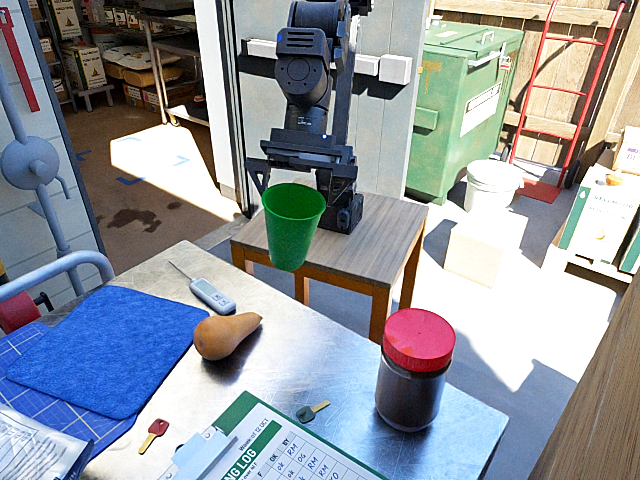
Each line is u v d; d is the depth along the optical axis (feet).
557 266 7.438
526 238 8.427
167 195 9.648
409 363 1.679
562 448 1.241
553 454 1.416
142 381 2.131
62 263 2.591
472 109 8.559
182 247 3.065
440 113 8.137
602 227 6.788
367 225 3.583
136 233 8.423
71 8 13.348
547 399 5.496
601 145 9.684
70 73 13.683
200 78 14.096
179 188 9.916
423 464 1.826
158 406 2.036
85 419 1.967
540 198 9.679
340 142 3.198
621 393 0.741
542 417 5.288
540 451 4.937
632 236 6.706
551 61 9.823
